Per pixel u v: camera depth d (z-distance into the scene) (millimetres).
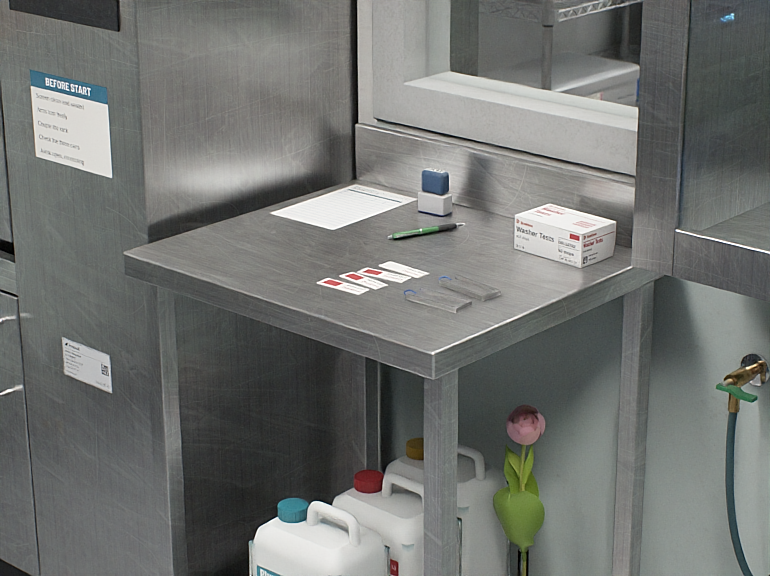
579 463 3005
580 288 2586
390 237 2799
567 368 2968
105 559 3175
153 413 2861
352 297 2555
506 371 3064
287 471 3239
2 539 3398
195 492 3069
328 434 3302
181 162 2869
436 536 2484
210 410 3051
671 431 2854
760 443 2741
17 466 3294
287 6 2968
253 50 2932
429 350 2361
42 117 2958
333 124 3119
